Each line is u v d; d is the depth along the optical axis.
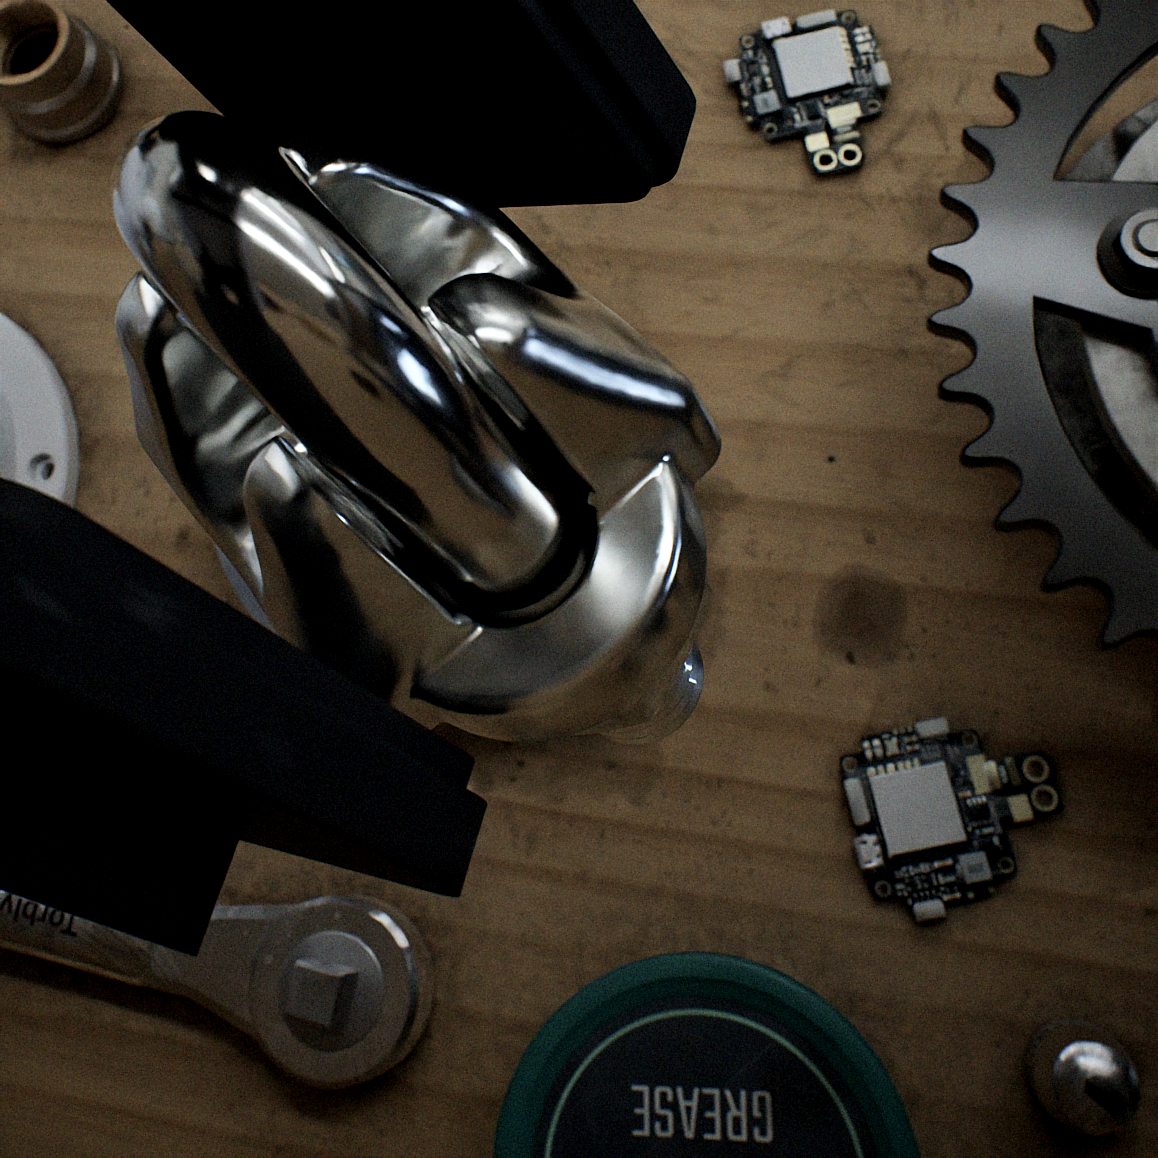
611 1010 0.354
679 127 0.102
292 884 0.424
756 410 0.442
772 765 0.410
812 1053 0.342
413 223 0.098
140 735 0.065
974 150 0.379
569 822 0.415
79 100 0.504
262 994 0.393
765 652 0.420
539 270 0.100
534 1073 0.351
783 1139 0.338
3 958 0.433
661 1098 0.345
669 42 0.487
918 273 0.446
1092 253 0.361
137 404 0.100
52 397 0.476
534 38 0.092
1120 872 0.385
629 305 0.460
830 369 0.442
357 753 0.076
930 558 0.419
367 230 0.097
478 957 0.409
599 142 0.100
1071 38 0.380
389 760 0.078
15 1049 0.425
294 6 0.097
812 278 0.452
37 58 0.528
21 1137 0.417
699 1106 0.343
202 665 0.068
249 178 0.078
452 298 0.084
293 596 0.085
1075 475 0.346
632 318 0.459
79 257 0.504
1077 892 0.386
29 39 0.512
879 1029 0.384
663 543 0.089
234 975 0.399
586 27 0.093
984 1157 0.371
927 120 0.461
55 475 0.467
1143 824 0.388
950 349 0.437
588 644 0.087
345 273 0.077
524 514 0.086
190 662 0.067
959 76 0.464
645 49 0.099
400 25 0.095
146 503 0.470
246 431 0.099
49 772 0.071
